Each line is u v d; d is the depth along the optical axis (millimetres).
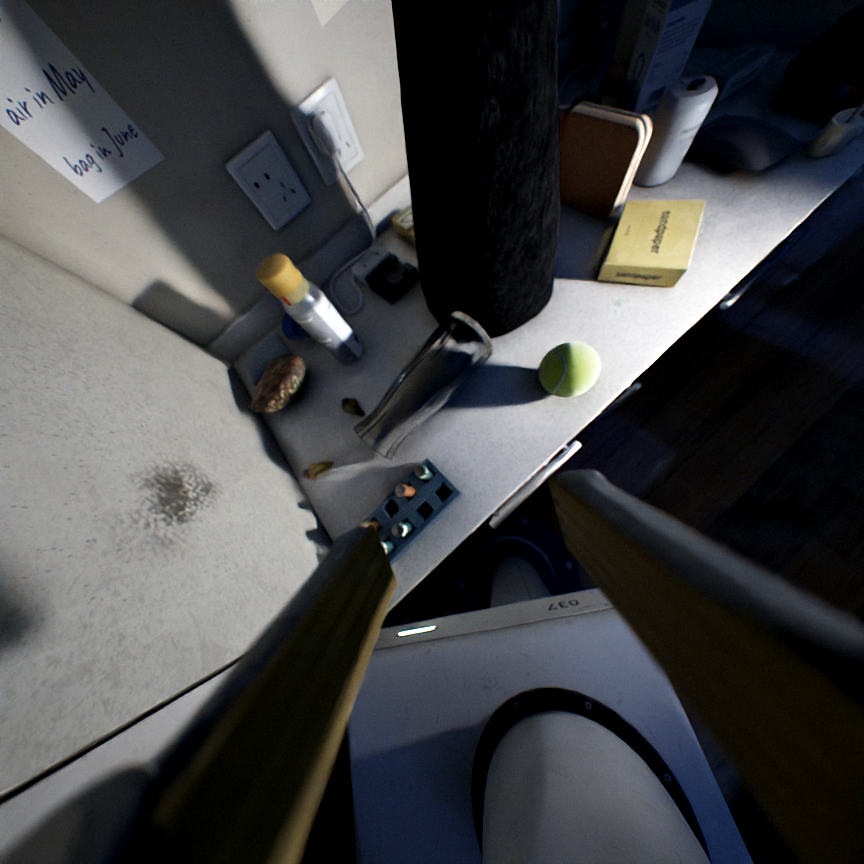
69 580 130
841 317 995
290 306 302
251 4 270
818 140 322
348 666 53
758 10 396
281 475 350
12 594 114
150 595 151
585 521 52
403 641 267
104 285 335
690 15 347
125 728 118
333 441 377
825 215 1135
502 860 136
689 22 352
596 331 329
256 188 359
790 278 1087
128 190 299
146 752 112
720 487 920
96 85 248
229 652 161
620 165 321
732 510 891
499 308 302
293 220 414
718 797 174
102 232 307
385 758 225
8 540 124
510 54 153
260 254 417
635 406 1078
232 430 337
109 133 268
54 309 251
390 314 431
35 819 86
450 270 271
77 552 140
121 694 117
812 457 883
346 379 409
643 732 192
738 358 1039
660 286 325
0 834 81
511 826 144
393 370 391
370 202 468
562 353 264
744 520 874
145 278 354
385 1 325
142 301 368
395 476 334
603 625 217
